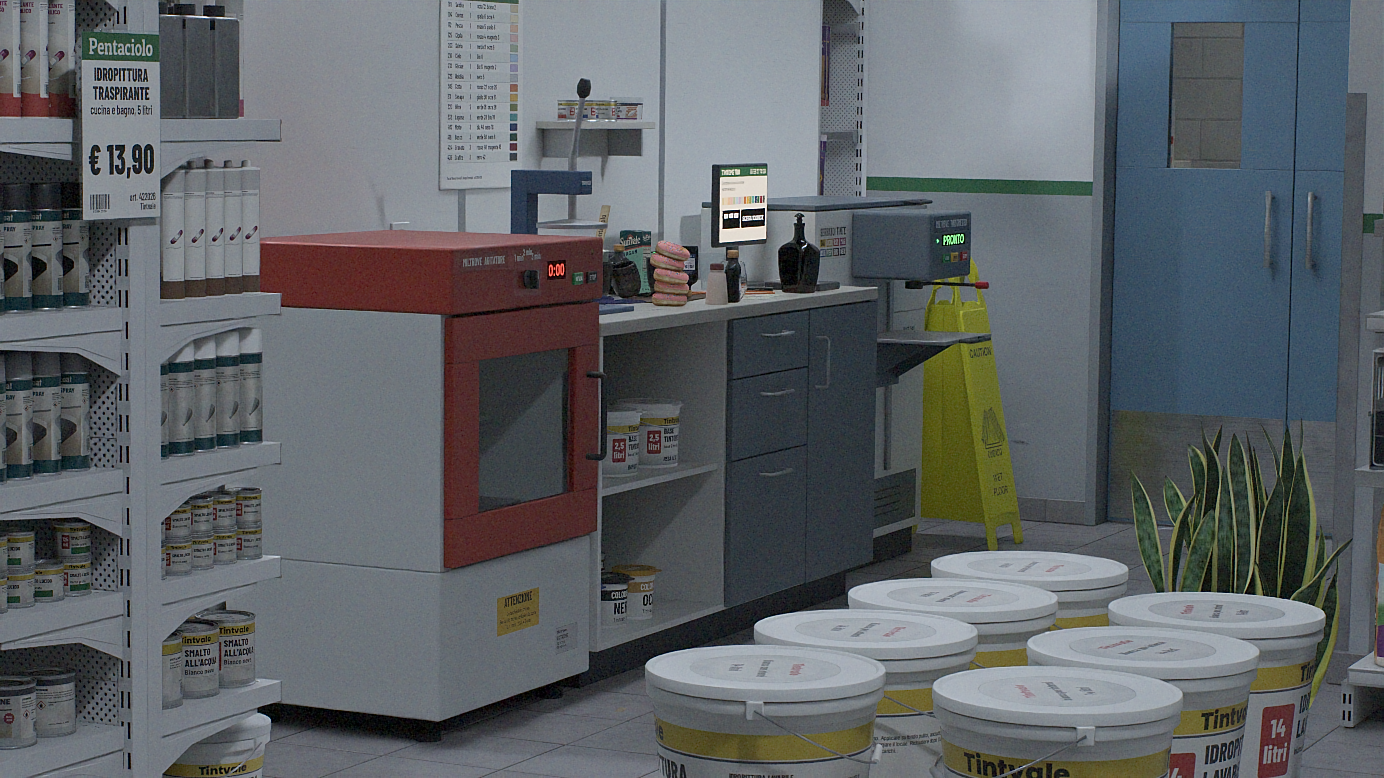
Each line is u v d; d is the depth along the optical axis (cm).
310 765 667.5
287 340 695.3
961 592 460.3
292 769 663.3
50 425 478.0
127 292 489.5
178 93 500.2
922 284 943.2
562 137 843.1
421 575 684.5
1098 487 1063.7
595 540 750.7
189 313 502.9
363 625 692.4
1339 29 1022.6
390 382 683.9
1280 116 1033.9
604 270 825.9
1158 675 399.4
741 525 820.6
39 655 499.8
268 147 725.6
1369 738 709.3
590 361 736.2
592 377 734.4
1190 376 1055.3
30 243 471.2
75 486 478.0
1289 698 436.5
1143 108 1054.9
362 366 686.9
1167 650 413.2
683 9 920.5
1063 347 1063.6
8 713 474.1
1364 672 714.4
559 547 732.5
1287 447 542.1
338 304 688.4
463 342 681.2
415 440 682.3
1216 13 1040.8
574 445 731.8
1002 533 1042.3
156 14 487.8
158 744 498.8
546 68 845.9
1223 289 1047.6
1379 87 758.1
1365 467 716.3
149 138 485.4
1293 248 1035.6
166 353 498.5
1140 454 1065.4
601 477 750.2
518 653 717.1
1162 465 1062.2
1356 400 766.8
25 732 475.9
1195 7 1043.9
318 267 689.9
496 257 691.6
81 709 496.9
